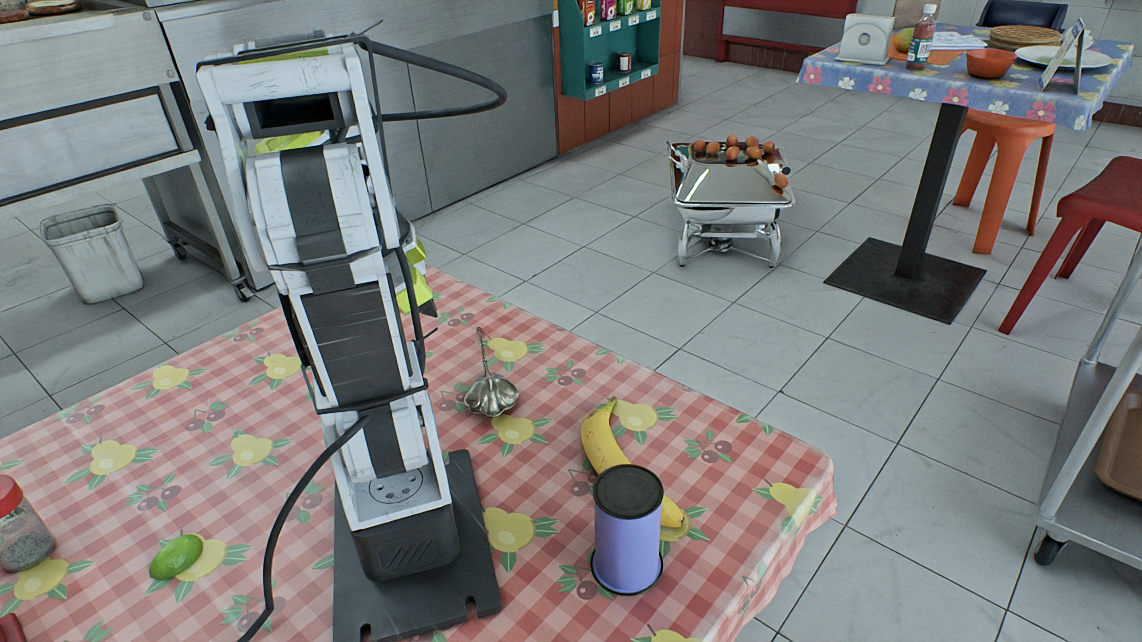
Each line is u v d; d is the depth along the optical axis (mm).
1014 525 1493
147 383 783
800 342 2065
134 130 1930
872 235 2617
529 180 3150
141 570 575
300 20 2142
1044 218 2696
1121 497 1361
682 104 4031
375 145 369
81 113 1821
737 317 2184
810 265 2443
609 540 516
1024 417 1771
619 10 3198
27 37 1645
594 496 510
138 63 1845
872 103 3952
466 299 913
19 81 1668
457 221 2815
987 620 1313
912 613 1329
